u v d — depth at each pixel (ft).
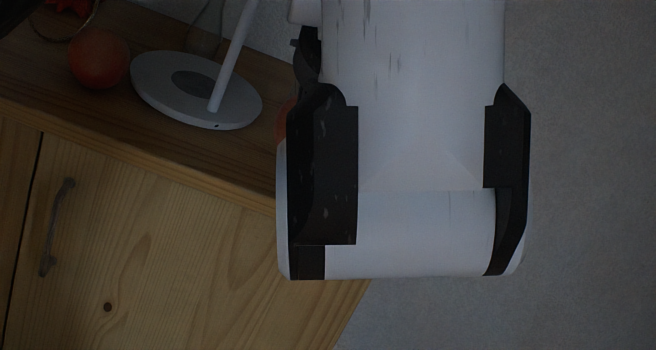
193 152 2.732
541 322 4.784
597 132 4.074
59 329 3.097
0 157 2.672
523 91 3.971
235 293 2.946
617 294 4.651
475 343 4.892
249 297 2.954
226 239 2.815
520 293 4.666
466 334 4.853
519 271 4.578
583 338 4.849
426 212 1.129
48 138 2.624
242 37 2.793
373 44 0.979
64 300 3.011
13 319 3.085
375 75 0.985
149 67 3.068
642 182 4.225
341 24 1.009
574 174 4.216
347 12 0.997
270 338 3.061
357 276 1.199
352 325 4.844
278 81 3.646
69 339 3.124
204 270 2.894
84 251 2.875
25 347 3.167
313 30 2.015
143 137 2.676
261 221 2.767
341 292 2.922
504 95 1.031
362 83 0.997
